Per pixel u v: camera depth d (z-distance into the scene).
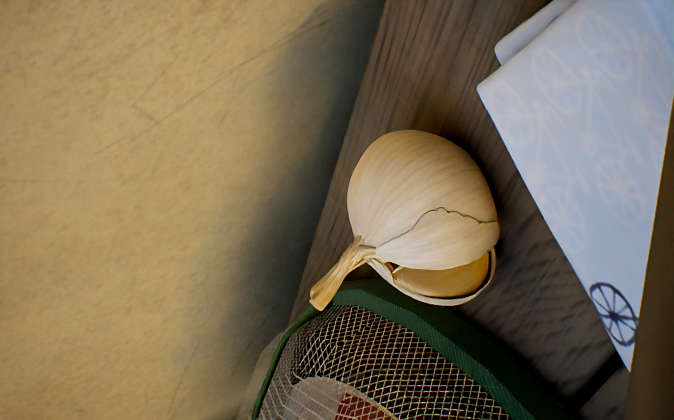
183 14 0.492
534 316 0.509
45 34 0.456
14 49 0.454
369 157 0.495
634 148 0.374
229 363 0.893
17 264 0.595
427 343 0.562
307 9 0.539
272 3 0.520
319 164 0.683
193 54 0.521
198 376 0.881
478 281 0.504
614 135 0.379
